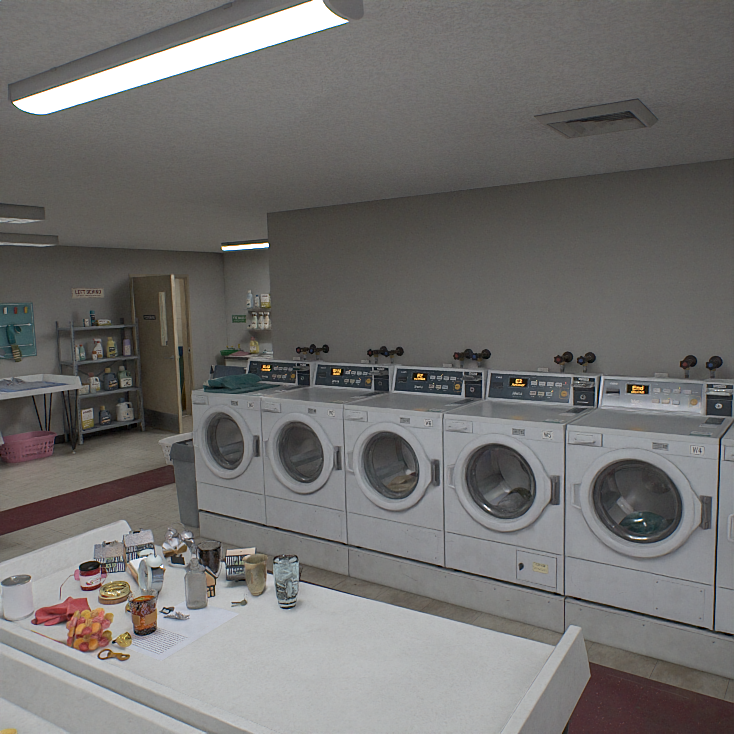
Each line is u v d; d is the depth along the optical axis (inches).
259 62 77.10
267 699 62.72
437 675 65.92
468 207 179.40
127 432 356.84
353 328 204.93
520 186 170.77
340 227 203.61
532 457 135.65
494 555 144.89
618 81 87.70
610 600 131.65
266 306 395.16
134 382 368.65
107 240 308.59
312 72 81.06
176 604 82.54
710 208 147.28
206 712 55.83
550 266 168.64
